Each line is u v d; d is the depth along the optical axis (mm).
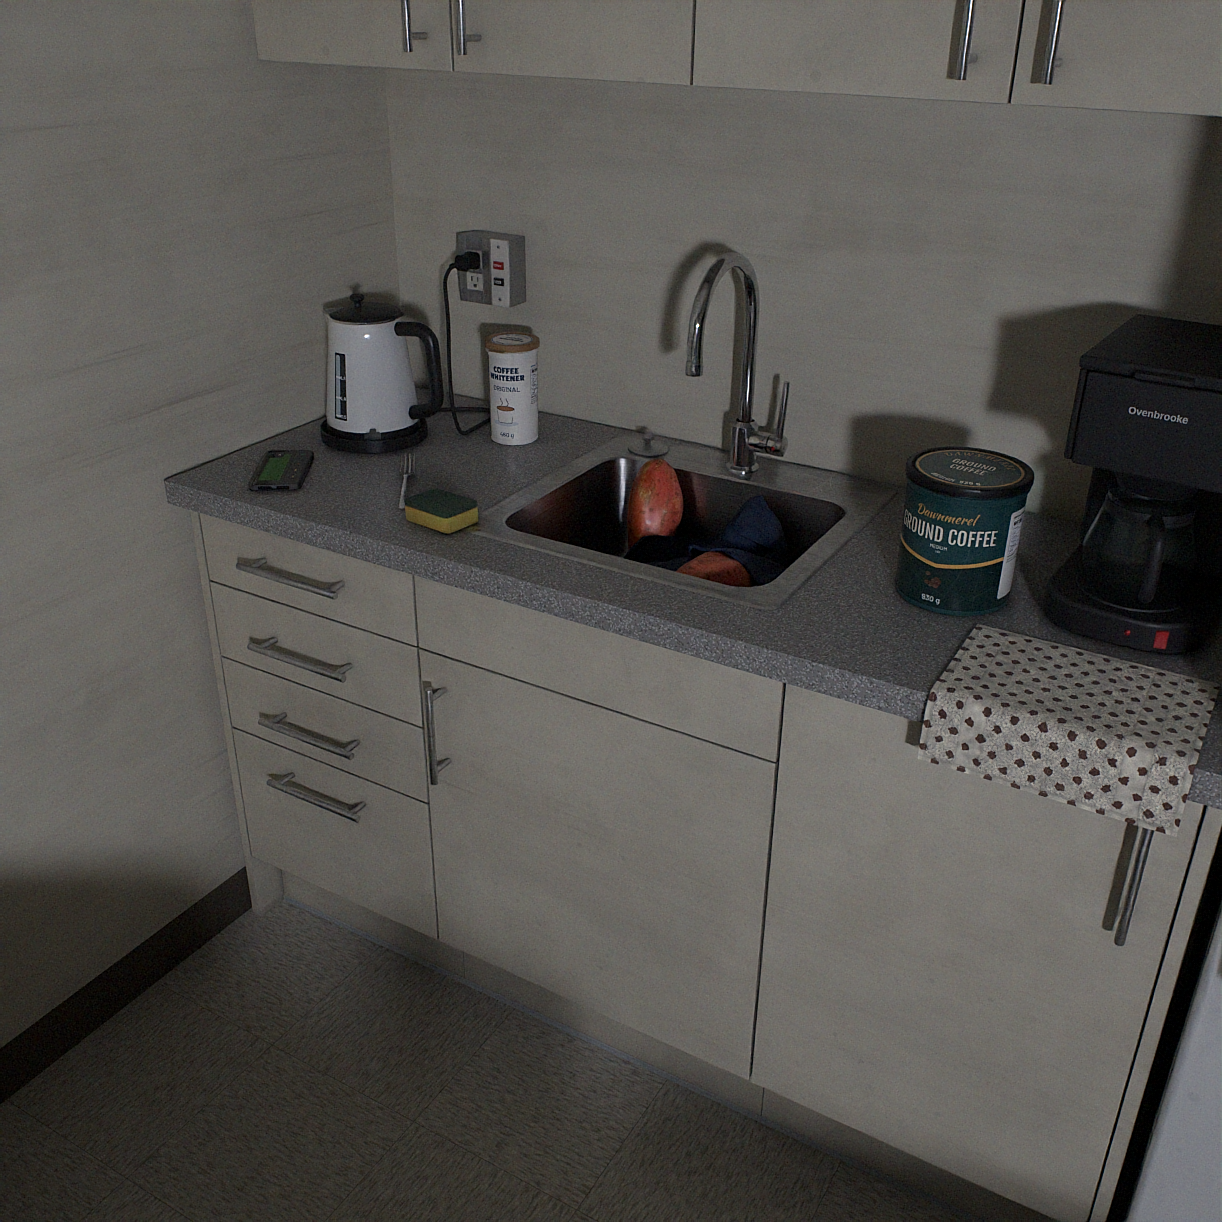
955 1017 1601
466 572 1681
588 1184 1863
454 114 2130
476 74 2078
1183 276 1651
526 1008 2163
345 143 2129
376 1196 1841
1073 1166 1597
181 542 2027
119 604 1947
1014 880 1473
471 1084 2028
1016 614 1564
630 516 1993
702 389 2093
